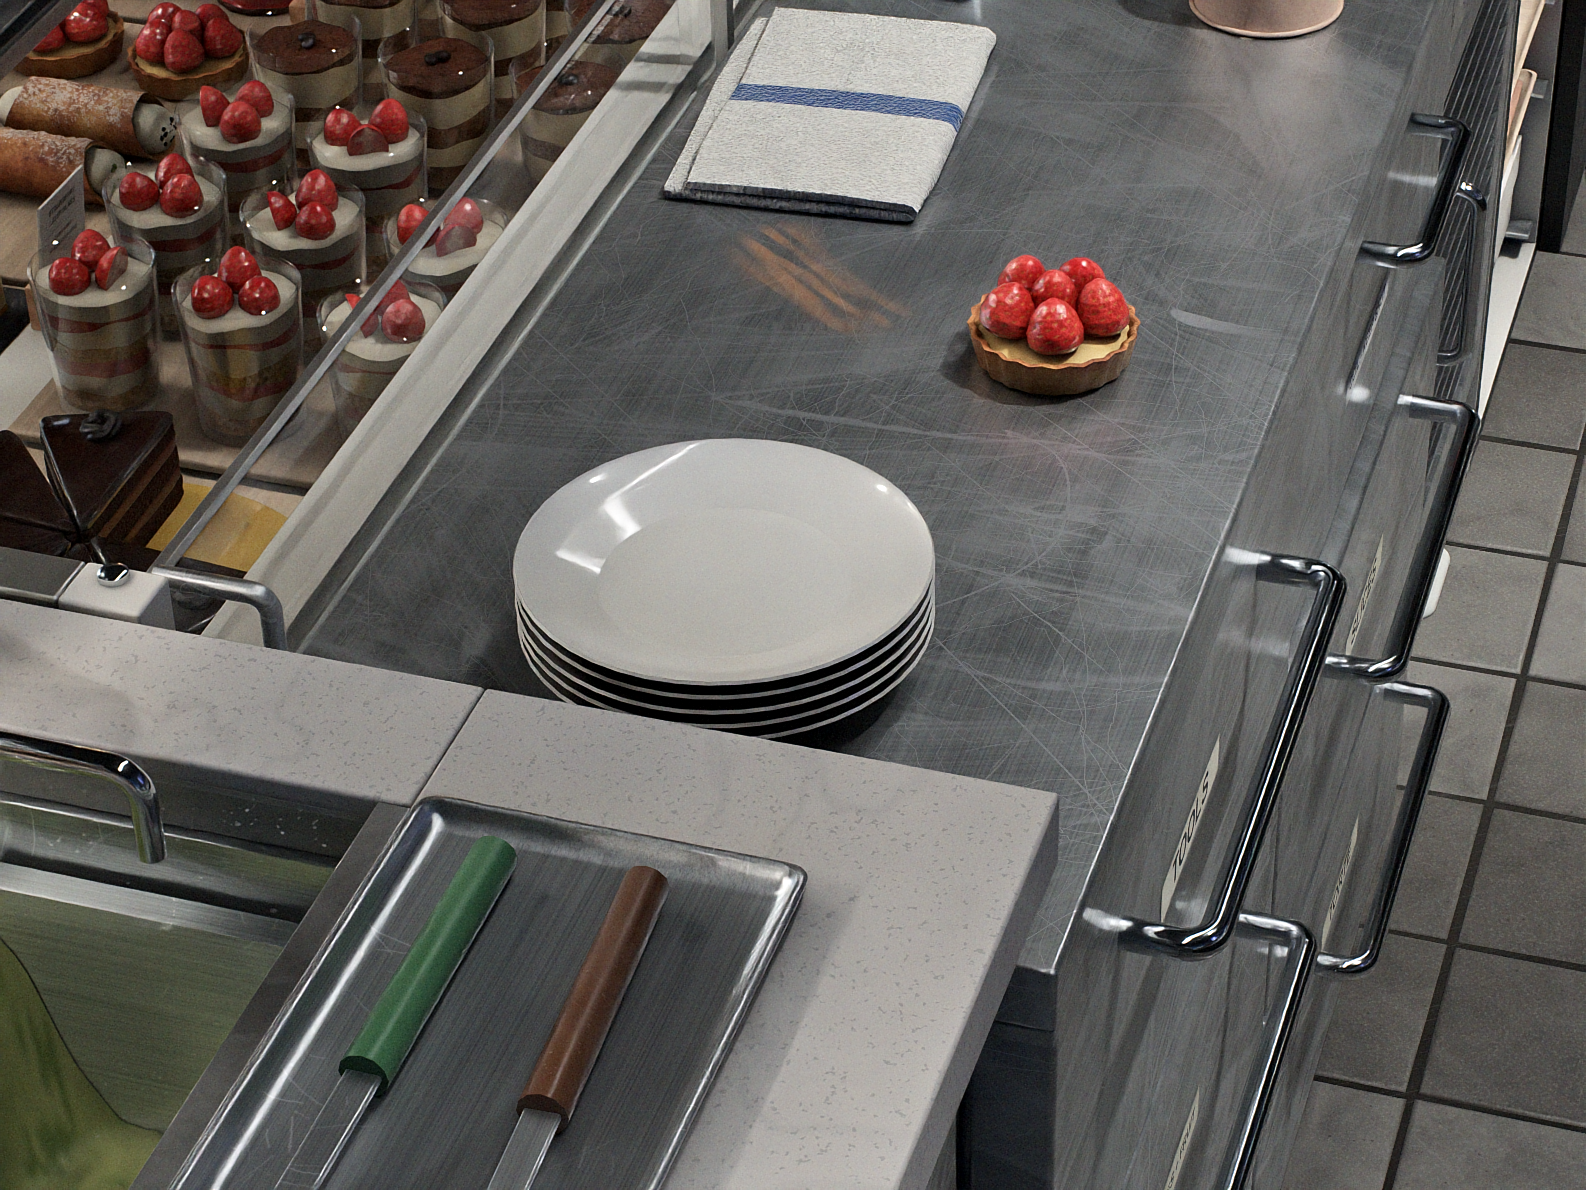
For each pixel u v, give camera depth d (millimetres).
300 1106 1131
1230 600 1587
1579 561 2862
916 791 1254
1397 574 2224
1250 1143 1649
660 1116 1123
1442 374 2472
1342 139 1786
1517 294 2956
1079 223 1727
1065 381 1599
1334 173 1759
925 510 1538
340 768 1271
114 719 1297
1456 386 2579
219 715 1297
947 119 1786
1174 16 1894
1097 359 1596
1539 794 2631
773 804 1250
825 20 1871
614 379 1626
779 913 1188
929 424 1591
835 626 1414
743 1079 1142
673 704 1385
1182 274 1687
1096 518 1531
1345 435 1953
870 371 1627
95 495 1758
